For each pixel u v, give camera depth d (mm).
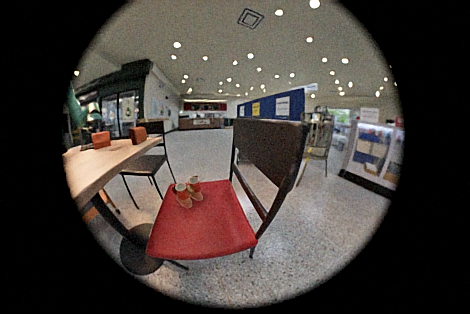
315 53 1607
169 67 2893
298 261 172
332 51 1145
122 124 2384
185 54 2314
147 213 466
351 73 1426
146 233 283
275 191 917
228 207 322
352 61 931
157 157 726
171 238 150
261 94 8238
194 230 202
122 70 1459
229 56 2747
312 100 6555
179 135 4278
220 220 257
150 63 2070
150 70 2184
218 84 5906
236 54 2616
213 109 8936
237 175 401
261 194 896
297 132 121
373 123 356
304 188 867
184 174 1223
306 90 3658
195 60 2817
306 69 2710
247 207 733
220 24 1265
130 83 1939
